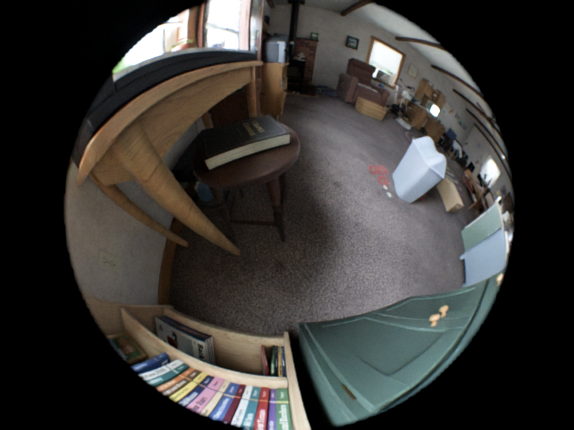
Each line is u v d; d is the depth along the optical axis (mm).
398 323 214
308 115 1394
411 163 692
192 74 98
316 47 1426
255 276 559
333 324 369
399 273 573
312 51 1540
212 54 122
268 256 610
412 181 688
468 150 1733
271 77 830
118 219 215
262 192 784
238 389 77
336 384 70
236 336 346
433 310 171
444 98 1032
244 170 264
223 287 516
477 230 434
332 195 806
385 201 820
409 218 765
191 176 492
